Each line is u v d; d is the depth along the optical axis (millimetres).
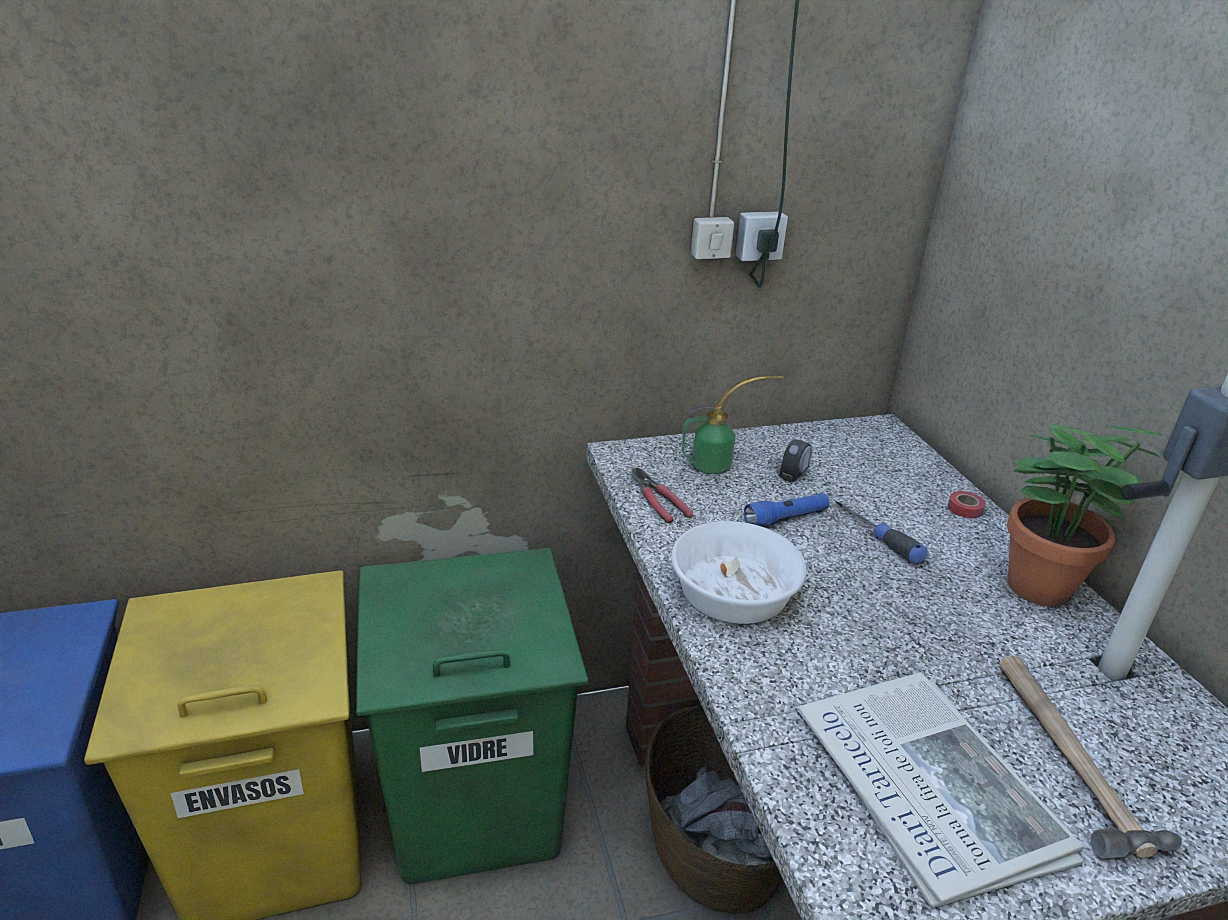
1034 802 1045
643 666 1900
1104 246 1366
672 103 1526
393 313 1588
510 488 1844
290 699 1448
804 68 1554
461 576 1742
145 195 1388
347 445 1697
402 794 1593
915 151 1690
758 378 1638
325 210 1469
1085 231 1400
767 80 1548
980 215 1635
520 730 1568
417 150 1458
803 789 1067
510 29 1401
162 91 1323
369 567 1754
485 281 1602
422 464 1761
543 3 1395
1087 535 1384
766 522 1522
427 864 1724
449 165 1483
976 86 1611
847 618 1342
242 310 1517
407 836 1662
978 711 1188
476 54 1407
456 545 1881
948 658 1275
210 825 1501
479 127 1464
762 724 1153
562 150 1518
